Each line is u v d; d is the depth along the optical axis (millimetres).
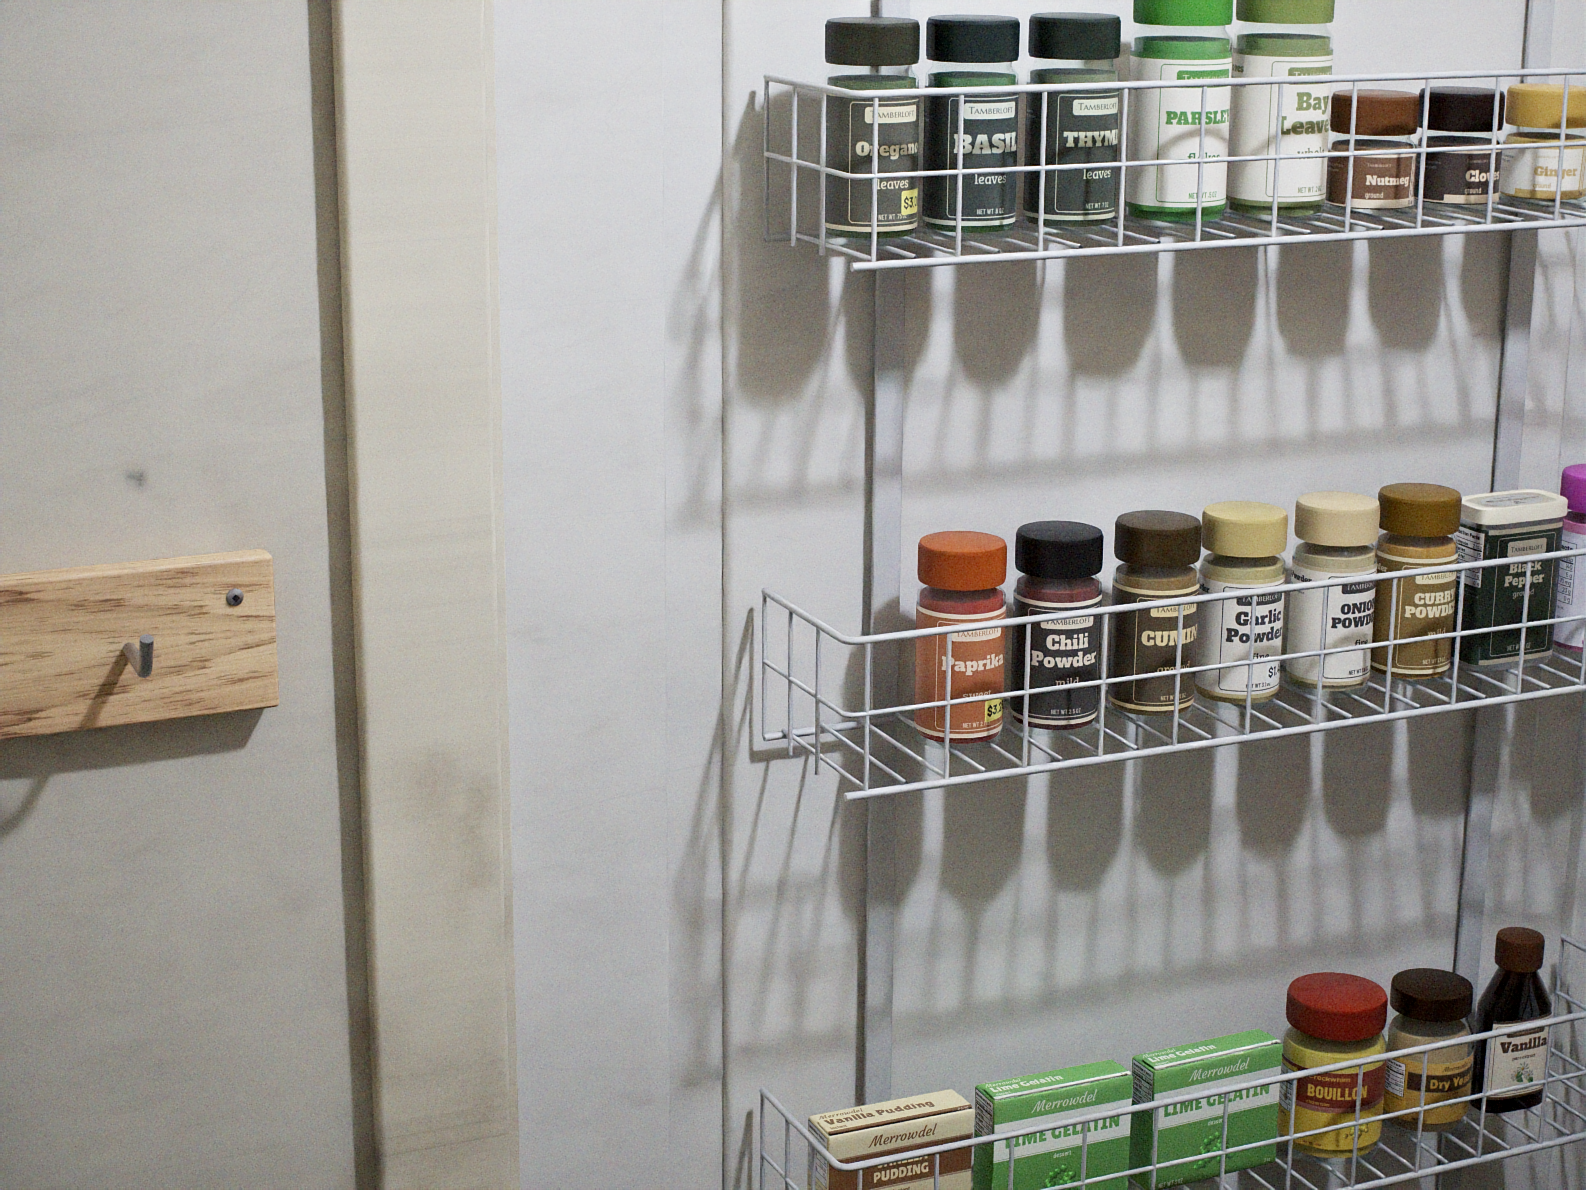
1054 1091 1492
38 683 1175
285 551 1222
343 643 1244
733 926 1467
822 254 1304
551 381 1342
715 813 1452
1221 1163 1504
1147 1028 1598
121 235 1158
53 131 1136
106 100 1141
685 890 1457
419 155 1187
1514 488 1597
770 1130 1510
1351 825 1622
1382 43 1494
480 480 1236
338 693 1249
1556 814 1694
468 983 1297
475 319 1216
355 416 1205
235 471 1204
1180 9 1347
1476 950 1675
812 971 1495
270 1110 1287
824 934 1492
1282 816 1599
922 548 1388
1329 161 1436
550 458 1352
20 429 1161
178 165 1160
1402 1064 1593
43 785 1204
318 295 1199
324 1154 1305
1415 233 1399
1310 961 1636
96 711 1189
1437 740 1633
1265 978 1625
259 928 1262
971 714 1397
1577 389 1617
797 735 1441
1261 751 1581
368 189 1182
